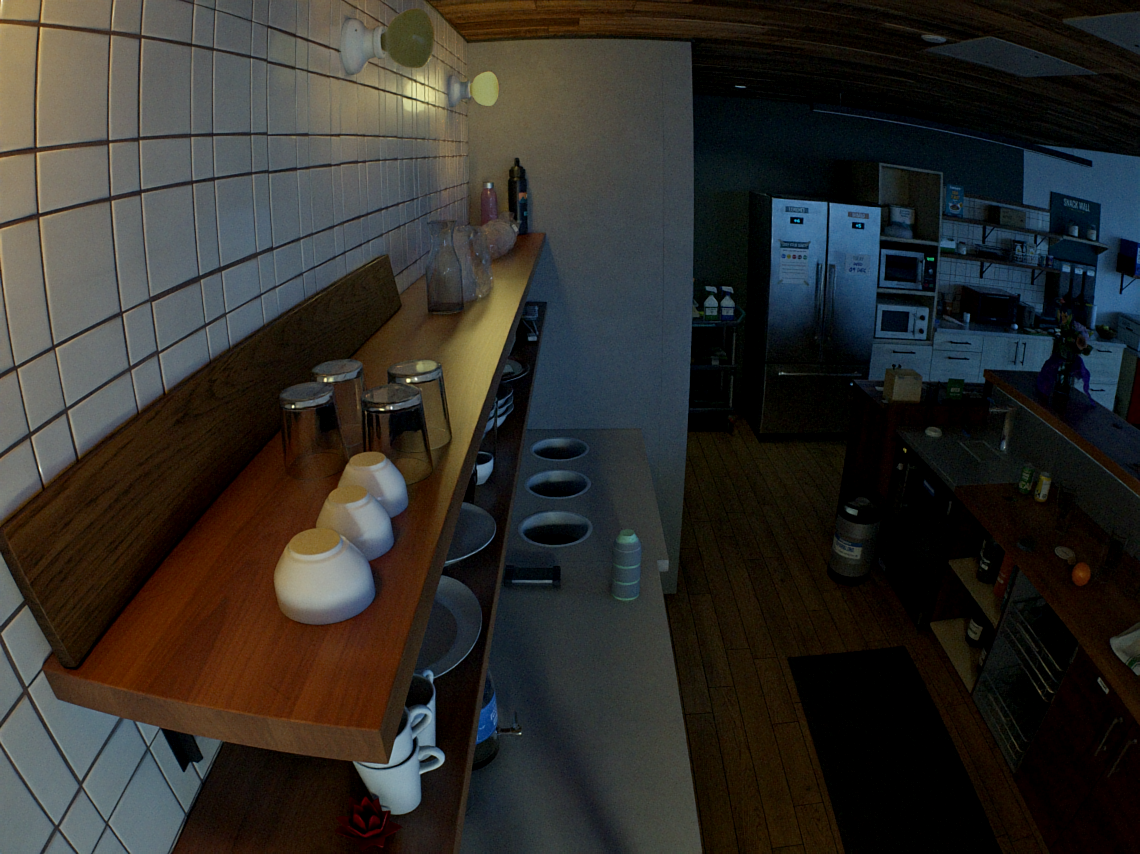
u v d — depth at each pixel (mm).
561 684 1632
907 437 3147
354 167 1276
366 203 1374
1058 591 1870
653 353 2997
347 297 1207
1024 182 4893
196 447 672
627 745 1433
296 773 688
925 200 4746
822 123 4873
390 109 1502
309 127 1020
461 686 847
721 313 5094
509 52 2538
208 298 746
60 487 450
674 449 3156
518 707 1557
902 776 2167
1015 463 2810
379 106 1410
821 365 4904
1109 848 1253
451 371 1088
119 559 510
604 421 3115
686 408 3084
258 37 781
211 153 712
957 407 3237
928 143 4858
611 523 2357
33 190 407
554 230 2816
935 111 3960
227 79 719
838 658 2875
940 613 2871
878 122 4831
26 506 416
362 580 524
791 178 5058
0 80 333
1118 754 1358
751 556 3727
